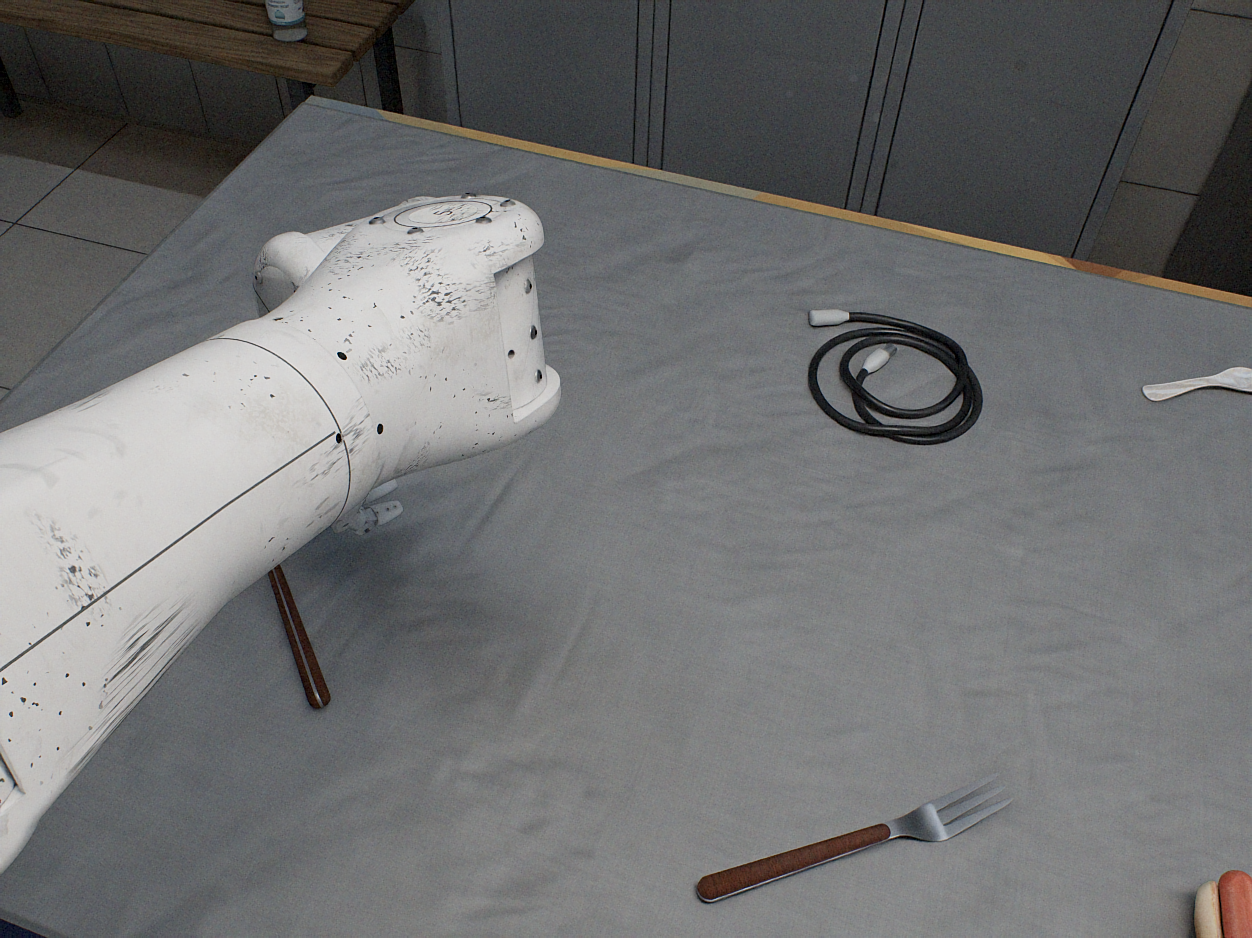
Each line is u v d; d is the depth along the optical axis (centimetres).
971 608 81.3
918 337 99.5
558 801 70.9
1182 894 67.8
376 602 80.5
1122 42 131.5
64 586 29.7
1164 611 81.5
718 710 75.4
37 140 246.6
